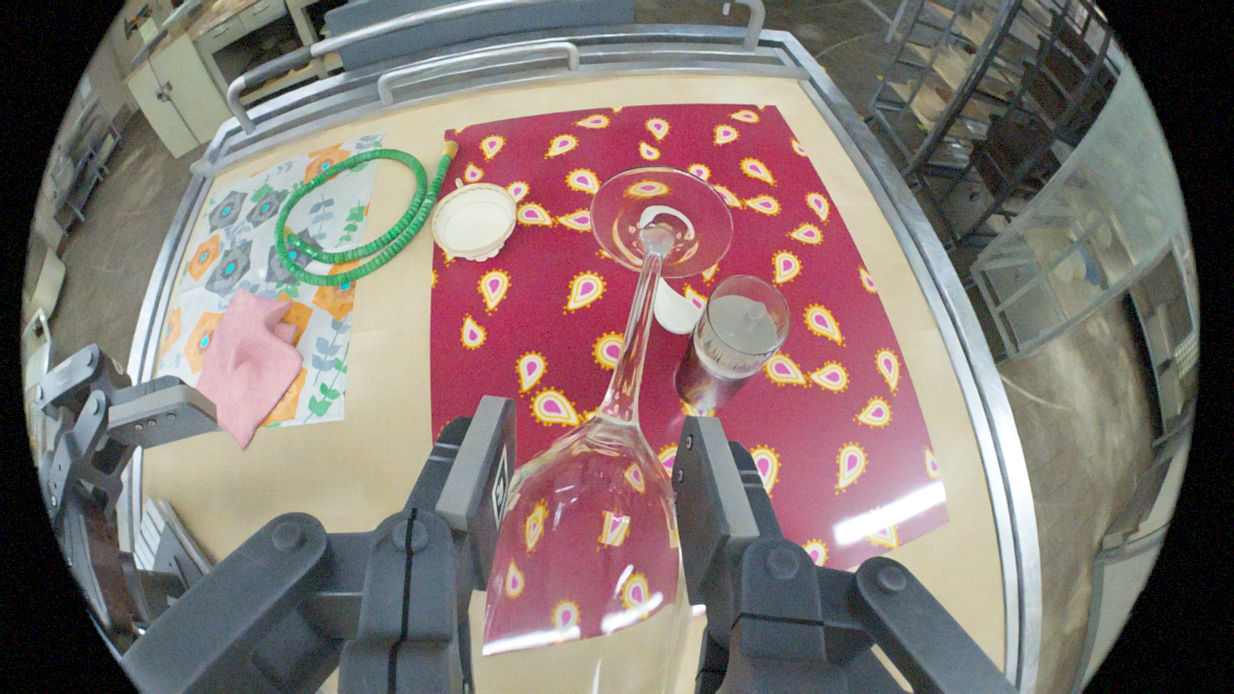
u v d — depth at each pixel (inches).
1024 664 10.33
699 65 25.92
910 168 70.30
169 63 51.99
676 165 22.47
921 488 15.51
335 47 21.53
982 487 15.43
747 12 101.33
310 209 21.24
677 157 22.75
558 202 21.15
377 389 17.05
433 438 16.22
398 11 23.66
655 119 24.14
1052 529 43.64
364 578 1.98
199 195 22.19
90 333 54.01
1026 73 36.50
